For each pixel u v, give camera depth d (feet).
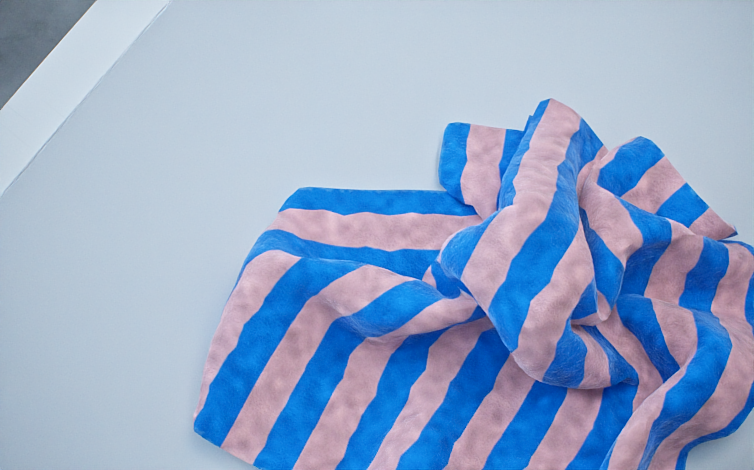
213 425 2.430
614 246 2.370
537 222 2.307
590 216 2.427
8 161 2.599
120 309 2.520
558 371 2.362
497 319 2.329
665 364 2.425
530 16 2.653
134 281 2.533
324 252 2.514
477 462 2.435
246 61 2.634
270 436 2.443
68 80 2.637
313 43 2.642
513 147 2.570
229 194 2.571
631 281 2.472
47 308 2.521
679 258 2.439
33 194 2.573
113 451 2.458
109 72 2.631
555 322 2.304
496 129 2.584
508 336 2.331
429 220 2.542
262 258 2.428
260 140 2.596
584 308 2.337
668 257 2.440
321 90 2.619
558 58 2.632
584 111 2.607
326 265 2.413
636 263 2.452
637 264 2.453
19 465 2.452
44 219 2.561
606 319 2.456
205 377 2.440
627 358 2.458
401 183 2.575
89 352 2.501
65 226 2.558
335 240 2.532
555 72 2.626
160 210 2.564
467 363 2.479
